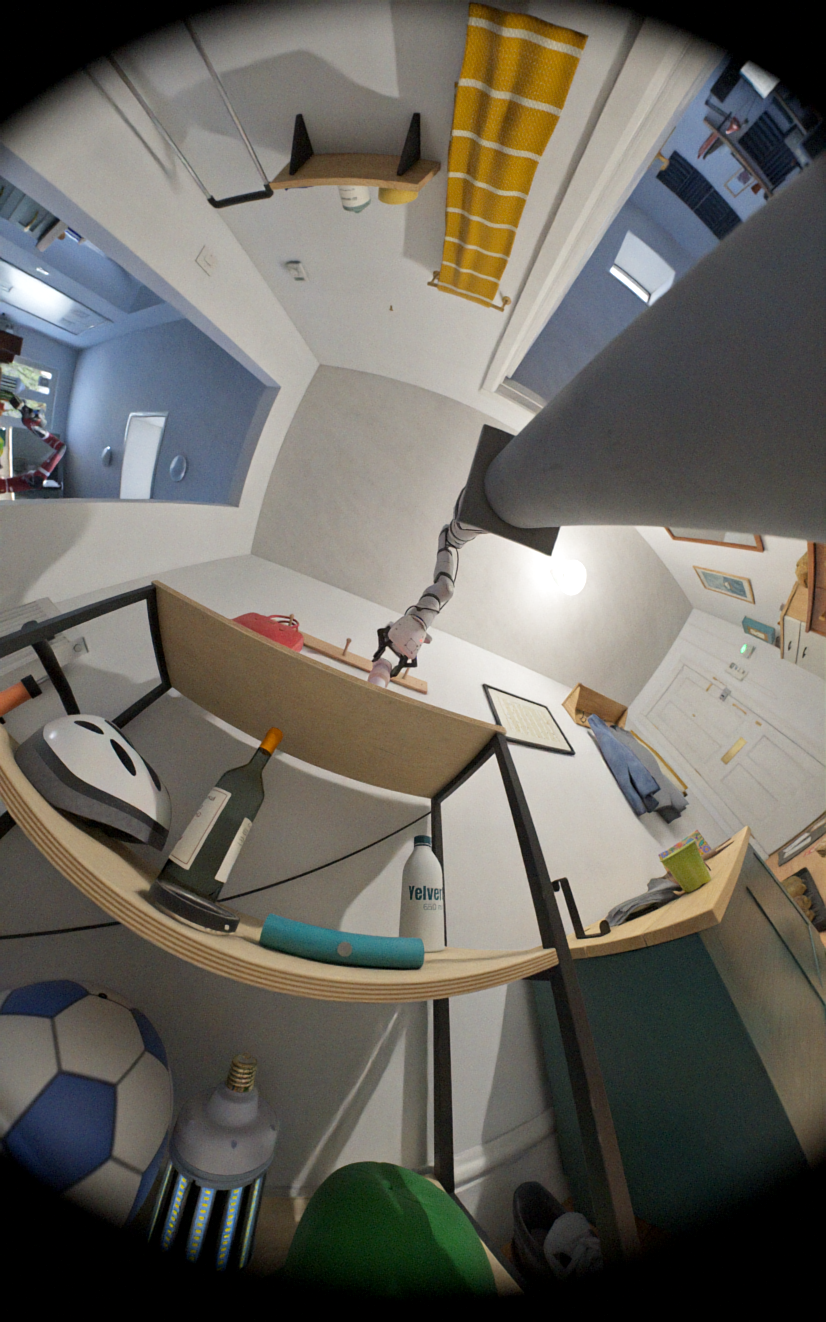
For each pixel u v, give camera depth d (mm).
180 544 855
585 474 81
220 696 408
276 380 773
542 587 1705
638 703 2161
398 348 723
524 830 234
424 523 1538
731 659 1104
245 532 1414
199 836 134
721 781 835
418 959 91
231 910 137
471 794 618
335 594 1605
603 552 1541
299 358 770
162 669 369
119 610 460
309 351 780
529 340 500
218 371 811
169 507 673
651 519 69
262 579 1295
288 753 473
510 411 1015
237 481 1122
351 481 1403
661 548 1342
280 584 1350
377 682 505
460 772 474
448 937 231
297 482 1383
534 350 874
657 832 581
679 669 1712
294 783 438
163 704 378
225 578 1081
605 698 1563
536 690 1631
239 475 1104
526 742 947
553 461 96
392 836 422
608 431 52
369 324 554
